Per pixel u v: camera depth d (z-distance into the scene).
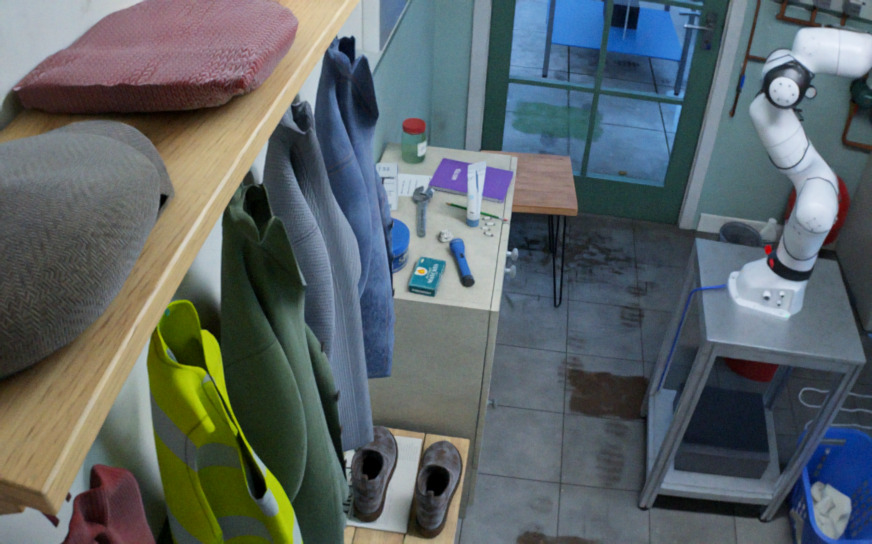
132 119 0.550
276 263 0.945
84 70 0.545
